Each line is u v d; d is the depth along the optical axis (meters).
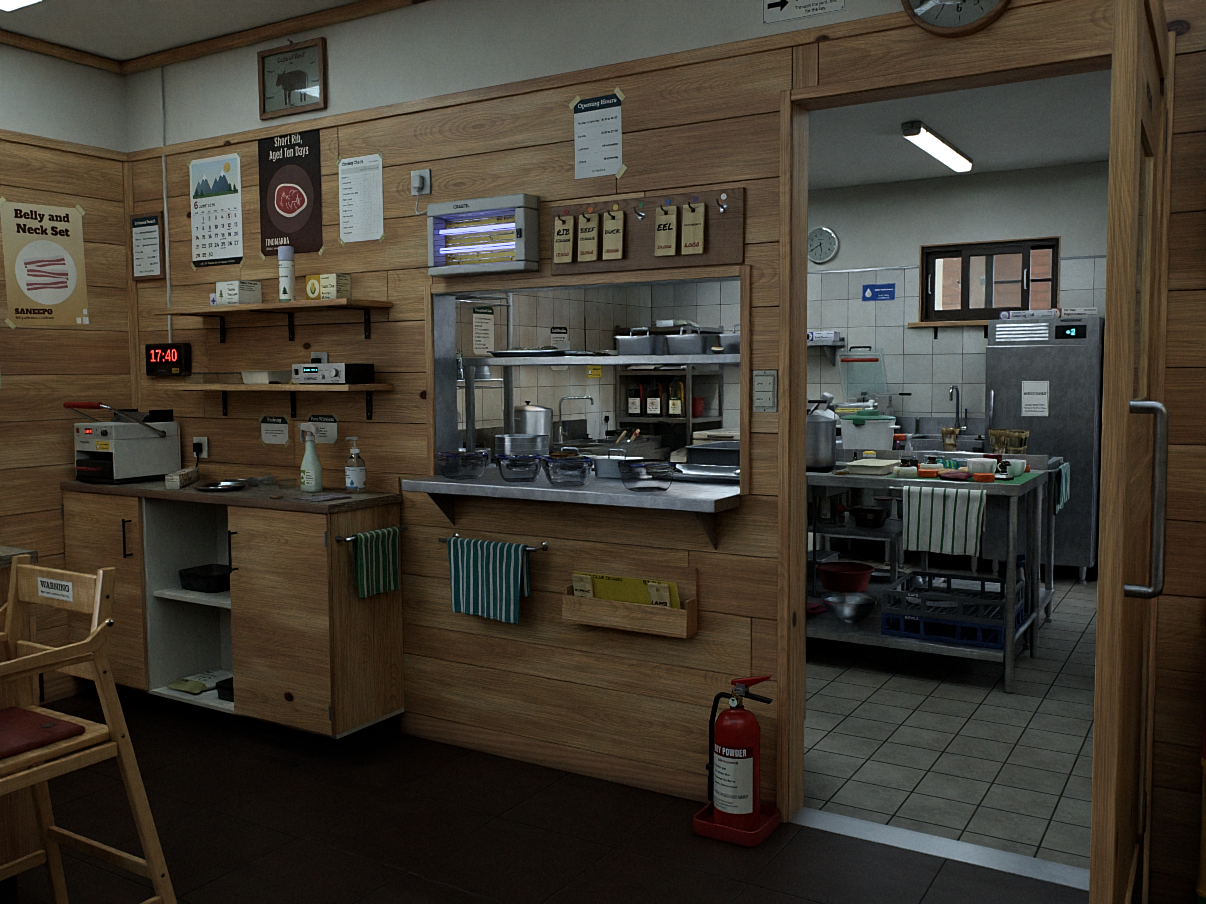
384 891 2.675
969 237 7.096
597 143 3.249
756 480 3.048
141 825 2.286
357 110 3.761
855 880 2.715
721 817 2.978
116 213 4.410
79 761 2.181
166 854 2.889
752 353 3.029
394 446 3.769
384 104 3.693
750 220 3.006
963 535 4.220
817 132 5.782
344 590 3.545
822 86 2.859
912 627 4.635
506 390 3.973
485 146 3.474
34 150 4.104
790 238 2.940
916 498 4.303
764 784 3.097
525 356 3.669
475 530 3.610
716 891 2.663
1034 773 3.418
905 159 6.554
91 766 3.538
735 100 3.006
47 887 2.709
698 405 7.942
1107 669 1.699
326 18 3.746
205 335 4.263
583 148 3.277
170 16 3.818
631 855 2.863
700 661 3.182
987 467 4.378
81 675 2.272
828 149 6.236
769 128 2.958
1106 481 1.682
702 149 3.069
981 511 4.173
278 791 3.316
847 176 7.125
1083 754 3.582
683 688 3.218
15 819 2.594
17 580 2.400
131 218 4.435
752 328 3.024
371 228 3.756
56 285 4.195
